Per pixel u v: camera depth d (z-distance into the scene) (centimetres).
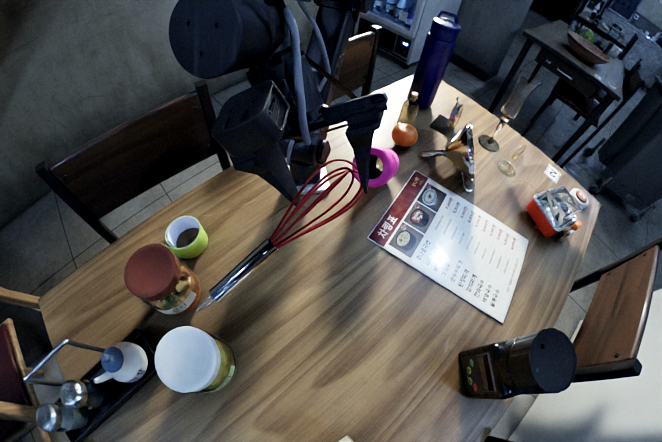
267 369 39.4
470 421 37.3
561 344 28.1
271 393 37.7
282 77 22.3
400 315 45.6
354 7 37.0
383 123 69.3
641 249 48.2
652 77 318.7
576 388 83.3
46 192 127.1
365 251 51.0
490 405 38.6
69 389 26.0
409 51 200.8
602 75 124.6
